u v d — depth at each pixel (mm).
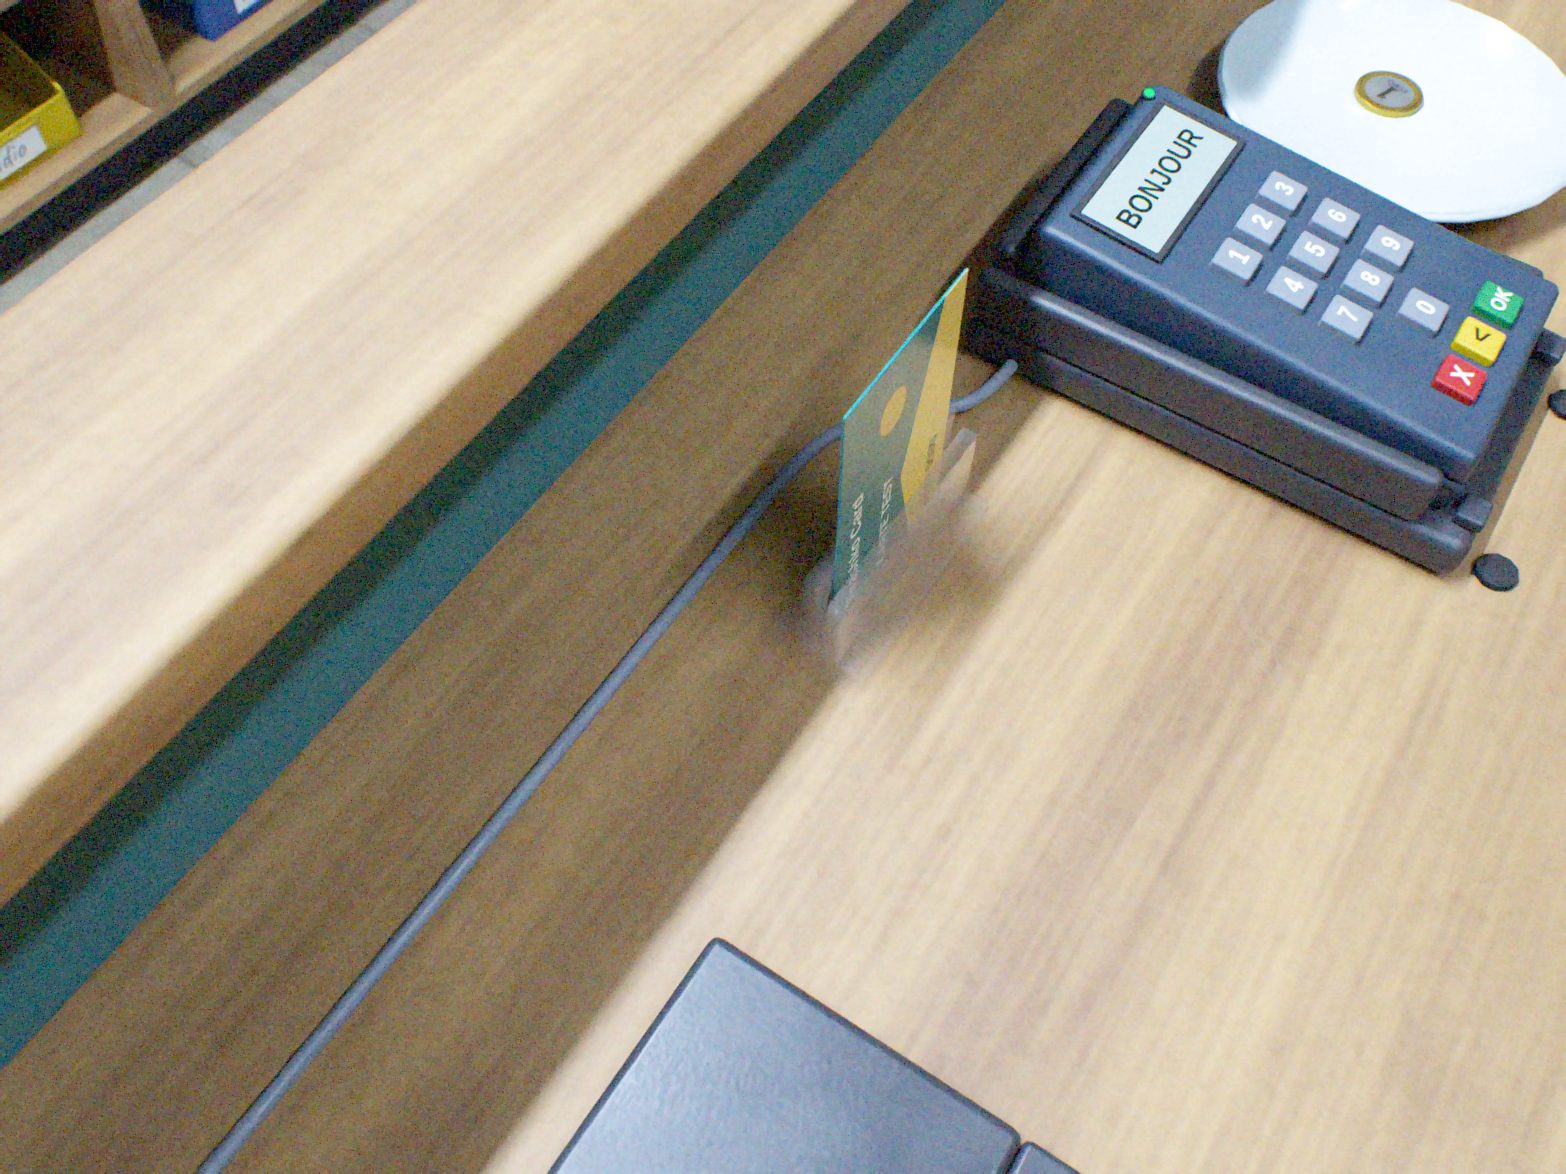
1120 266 386
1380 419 371
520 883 336
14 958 294
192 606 210
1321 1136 308
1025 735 361
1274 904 337
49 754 197
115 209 1748
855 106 456
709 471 406
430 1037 316
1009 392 425
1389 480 372
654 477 404
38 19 1718
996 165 481
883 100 473
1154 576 389
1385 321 386
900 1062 305
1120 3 532
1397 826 349
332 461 225
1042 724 363
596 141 269
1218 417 391
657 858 341
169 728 214
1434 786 355
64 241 1716
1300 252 392
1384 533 387
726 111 275
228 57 1779
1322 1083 314
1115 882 339
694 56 284
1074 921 334
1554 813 351
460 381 238
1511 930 335
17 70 1664
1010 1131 298
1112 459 411
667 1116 298
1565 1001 325
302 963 325
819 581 386
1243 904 337
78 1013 318
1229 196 404
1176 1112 310
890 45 457
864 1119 299
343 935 329
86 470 224
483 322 243
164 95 1723
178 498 221
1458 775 357
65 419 229
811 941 330
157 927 329
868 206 468
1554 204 475
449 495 355
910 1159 294
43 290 245
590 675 368
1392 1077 315
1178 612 382
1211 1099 312
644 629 376
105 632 207
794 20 291
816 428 415
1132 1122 309
